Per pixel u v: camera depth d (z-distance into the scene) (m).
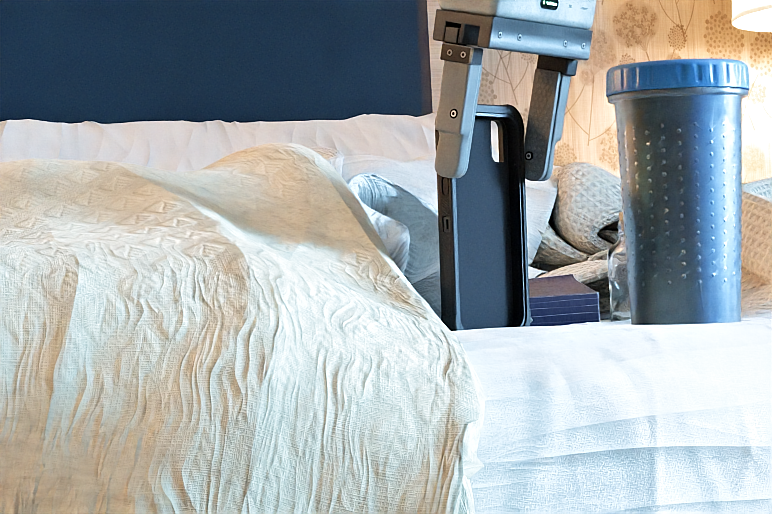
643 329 1.139
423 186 2.398
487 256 1.299
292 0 3.268
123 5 3.131
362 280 1.199
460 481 0.941
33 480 0.897
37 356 0.931
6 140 2.970
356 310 1.036
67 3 3.088
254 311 0.980
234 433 0.917
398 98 3.351
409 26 3.369
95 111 3.102
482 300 1.294
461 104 1.230
